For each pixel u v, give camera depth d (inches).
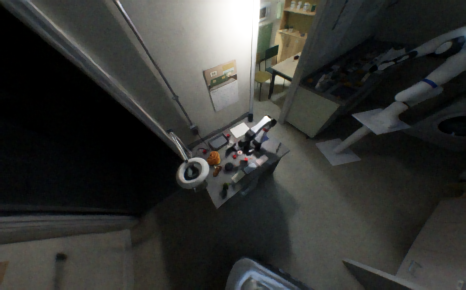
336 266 57.13
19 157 45.13
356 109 109.05
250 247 60.37
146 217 69.83
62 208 45.33
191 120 45.01
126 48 26.18
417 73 92.10
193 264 58.62
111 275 52.82
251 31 38.29
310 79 74.38
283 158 85.51
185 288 55.36
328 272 56.22
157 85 32.38
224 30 33.78
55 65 99.19
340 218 65.89
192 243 62.36
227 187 40.94
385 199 70.67
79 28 22.75
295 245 60.39
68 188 50.01
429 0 80.44
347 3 57.32
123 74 28.07
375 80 71.31
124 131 106.48
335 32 65.11
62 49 22.84
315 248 59.88
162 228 66.53
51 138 56.77
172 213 69.85
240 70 44.07
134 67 28.27
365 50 90.13
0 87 55.57
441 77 46.17
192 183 27.94
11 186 40.37
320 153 86.72
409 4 84.29
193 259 59.44
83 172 57.47
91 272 48.63
